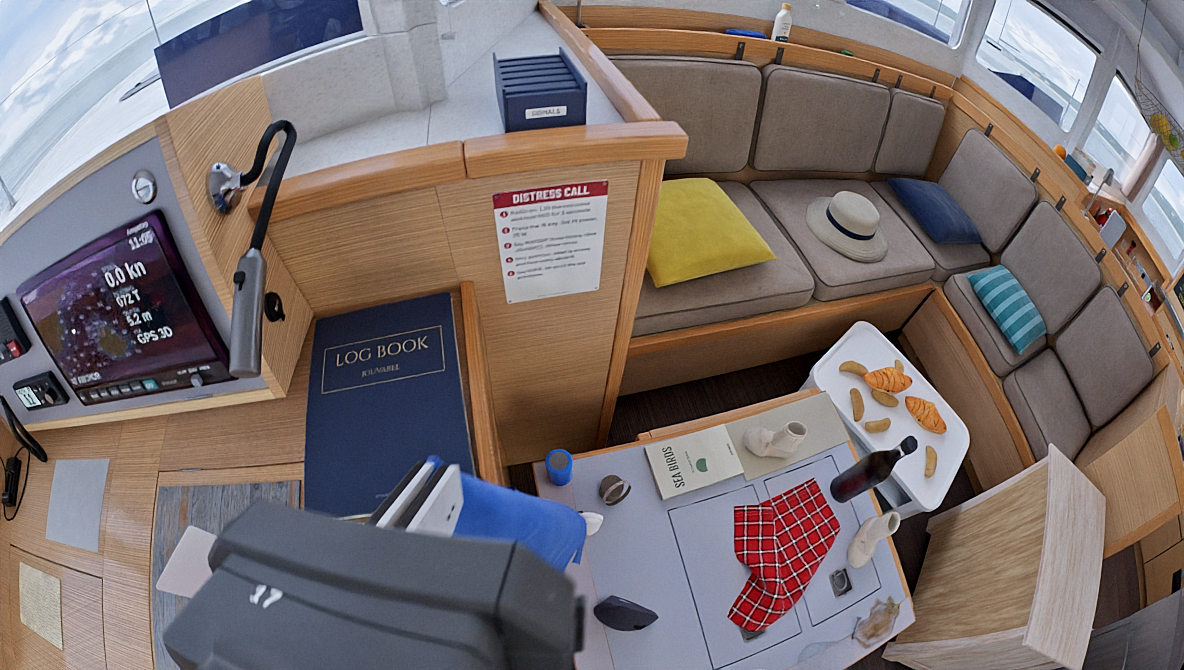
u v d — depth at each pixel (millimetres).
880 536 674
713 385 1430
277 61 475
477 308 637
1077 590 350
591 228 593
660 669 625
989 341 1035
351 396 511
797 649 620
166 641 52
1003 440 956
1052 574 410
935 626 697
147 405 429
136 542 363
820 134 1304
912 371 1115
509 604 86
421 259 573
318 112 530
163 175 283
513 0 812
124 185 269
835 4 1087
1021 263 1075
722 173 1450
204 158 322
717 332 1128
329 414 495
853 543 722
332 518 109
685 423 957
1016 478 709
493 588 90
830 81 1157
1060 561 419
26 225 222
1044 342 998
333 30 721
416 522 128
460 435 486
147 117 915
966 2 997
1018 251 1084
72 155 938
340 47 472
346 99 536
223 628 64
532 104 484
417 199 495
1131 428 414
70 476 390
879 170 1461
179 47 593
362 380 526
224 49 651
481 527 216
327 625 74
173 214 309
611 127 488
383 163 447
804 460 867
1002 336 1009
